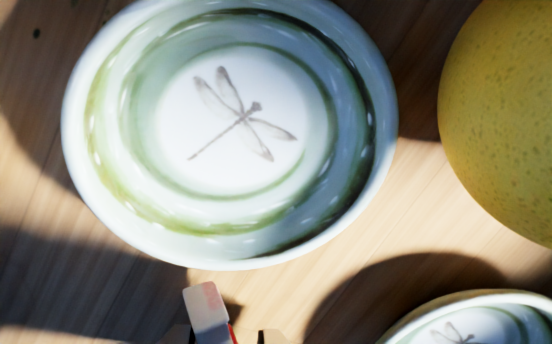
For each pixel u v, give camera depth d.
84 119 0.145
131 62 0.146
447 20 0.164
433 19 0.163
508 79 0.122
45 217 0.184
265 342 0.201
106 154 0.158
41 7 0.147
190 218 0.176
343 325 0.232
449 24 0.165
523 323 0.231
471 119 0.132
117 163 0.161
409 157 0.190
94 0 0.148
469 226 0.211
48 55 0.155
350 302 0.225
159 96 0.156
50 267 0.195
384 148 0.159
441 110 0.149
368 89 0.153
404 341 0.229
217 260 0.174
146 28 0.137
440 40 0.167
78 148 0.147
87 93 0.140
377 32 0.163
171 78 0.154
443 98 0.147
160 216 0.172
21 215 0.182
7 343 0.213
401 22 0.163
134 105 0.155
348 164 0.170
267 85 0.159
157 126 0.161
